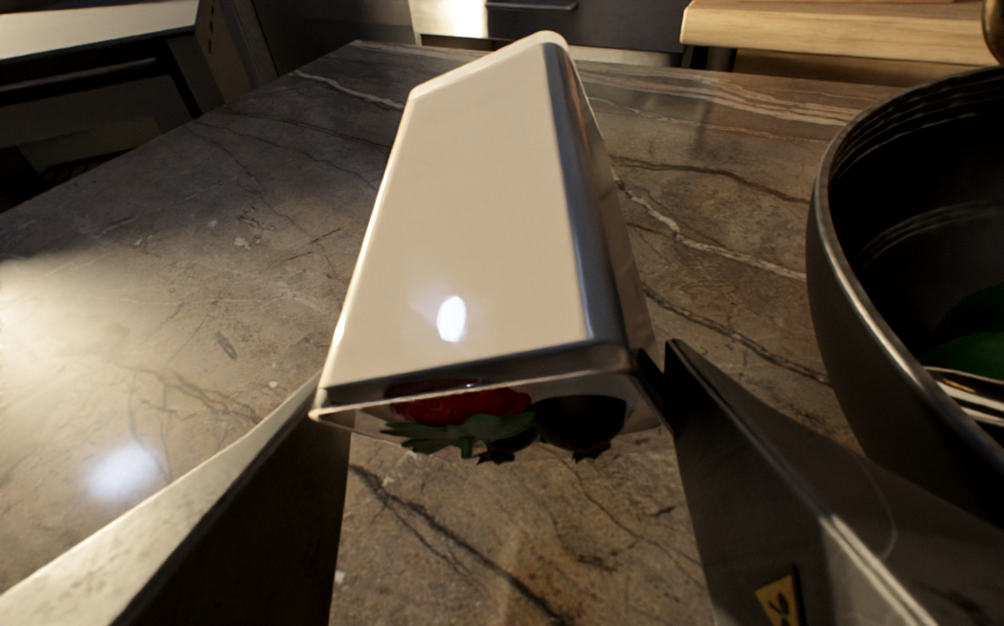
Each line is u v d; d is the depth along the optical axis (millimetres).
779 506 63
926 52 499
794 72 594
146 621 52
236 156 457
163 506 65
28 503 222
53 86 564
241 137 486
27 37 560
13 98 561
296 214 377
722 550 81
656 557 185
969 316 191
